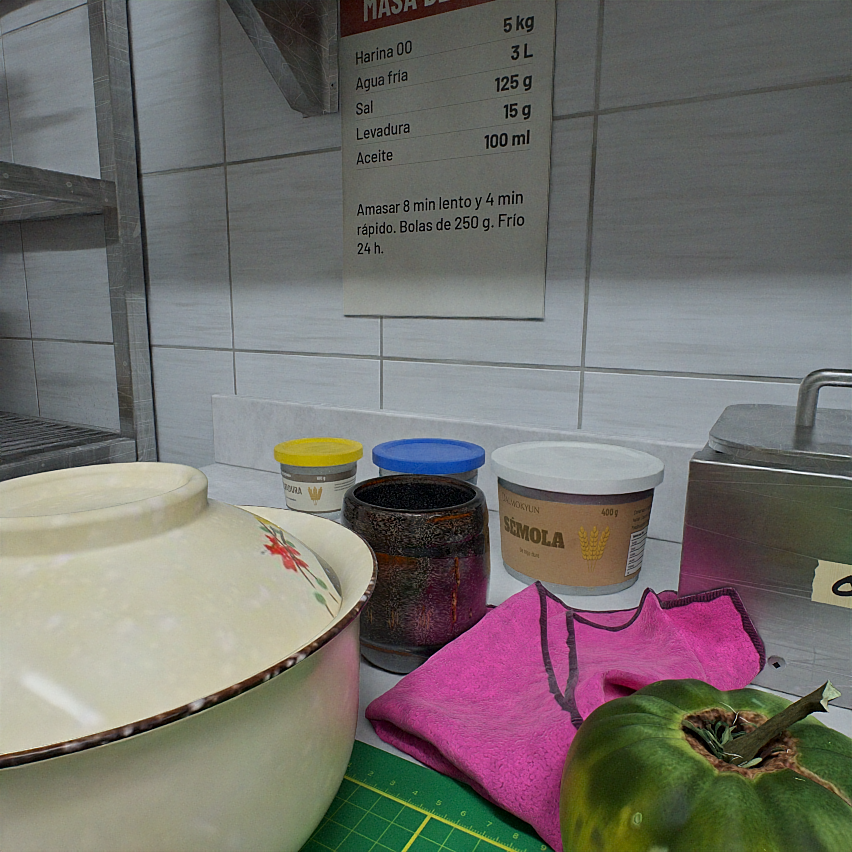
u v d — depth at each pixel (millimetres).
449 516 300
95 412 888
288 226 673
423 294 604
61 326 896
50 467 703
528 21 517
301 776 171
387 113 592
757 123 454
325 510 548
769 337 471
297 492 545
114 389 859
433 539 298
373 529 301
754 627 310
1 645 148
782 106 445
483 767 224
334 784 190
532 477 399
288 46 566
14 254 925
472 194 564
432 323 607
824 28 426
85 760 129
